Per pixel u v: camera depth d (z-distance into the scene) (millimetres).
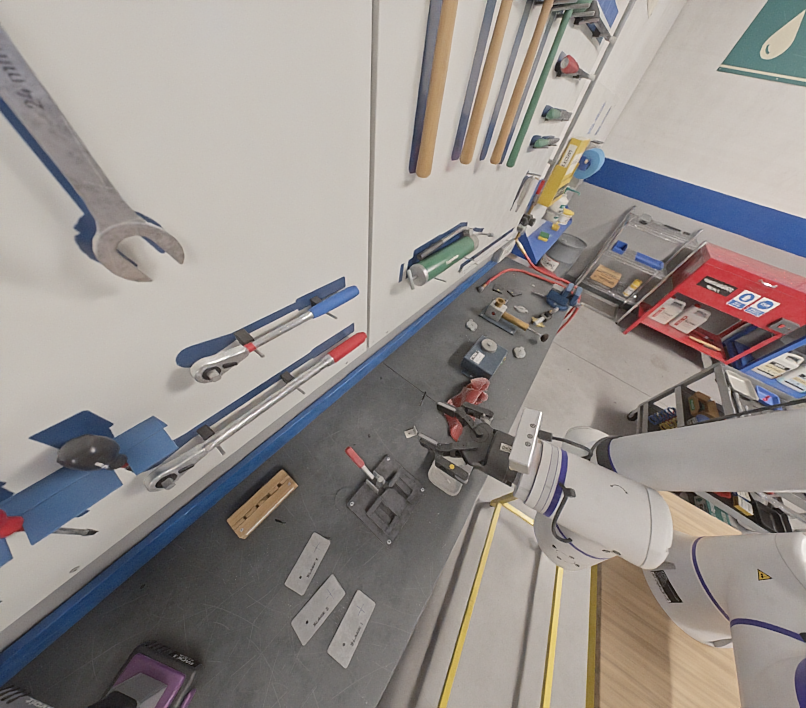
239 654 423
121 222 183
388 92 326
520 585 1220
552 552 416
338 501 589
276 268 337
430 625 1082
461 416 455
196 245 252
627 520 300
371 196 409
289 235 326
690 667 489
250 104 226
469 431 433
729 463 305
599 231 2889
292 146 272
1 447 220
